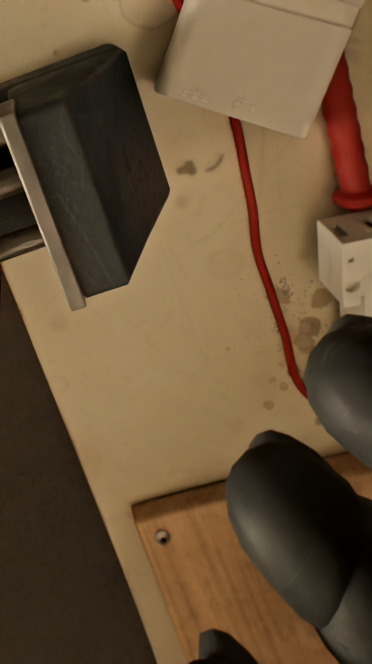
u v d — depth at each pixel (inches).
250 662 2.61
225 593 10.67
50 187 6.34
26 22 8.80
